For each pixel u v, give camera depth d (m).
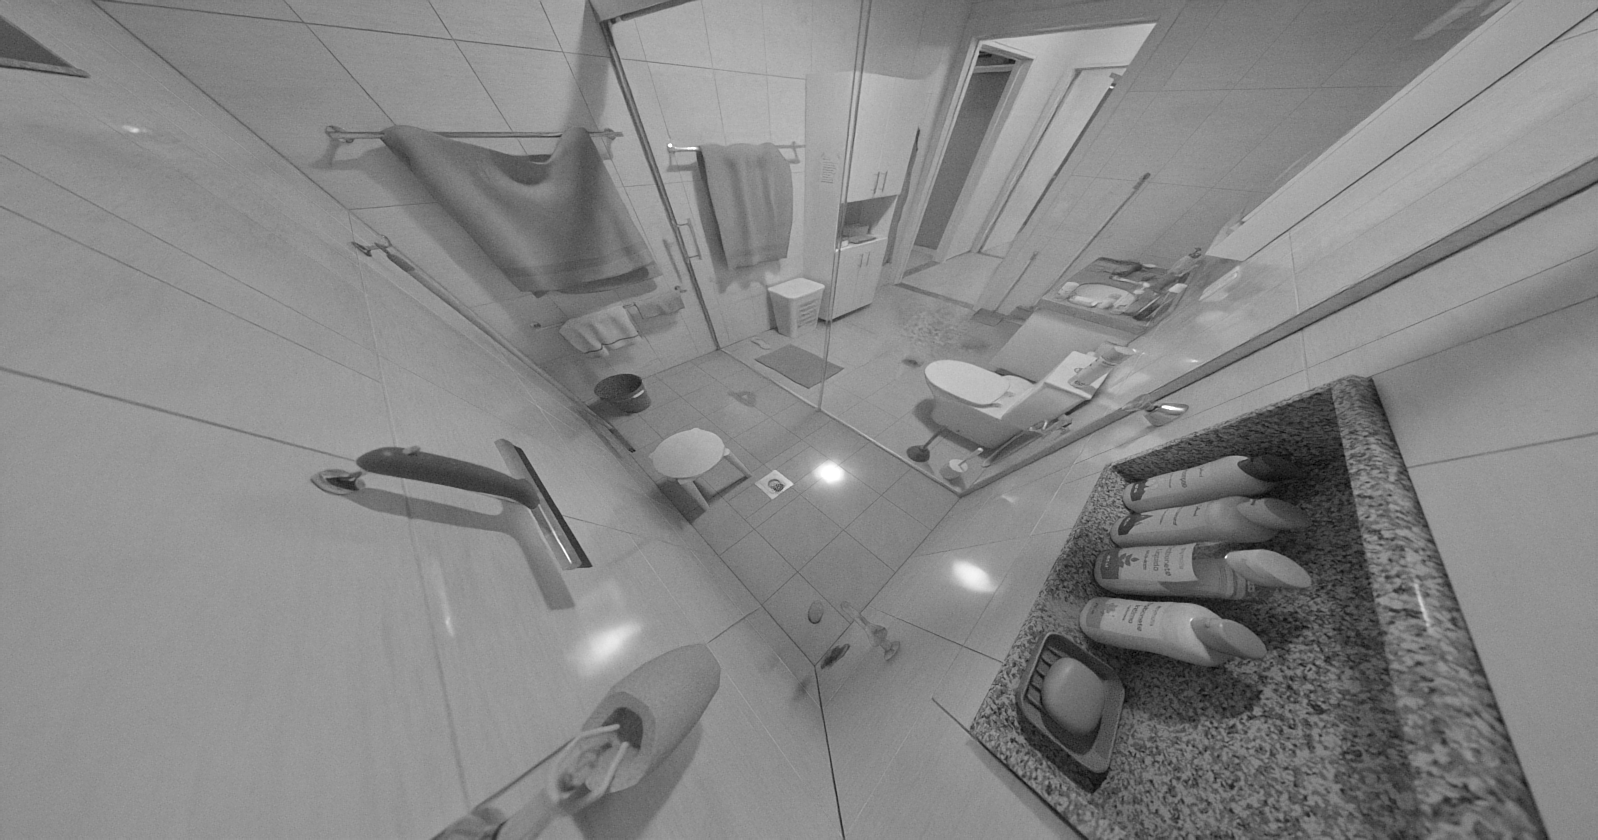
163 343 0.197
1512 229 0.345
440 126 0.967
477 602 0.227
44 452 0.125
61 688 0.093
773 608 1.185
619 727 0.195
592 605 0.335
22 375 0.139
